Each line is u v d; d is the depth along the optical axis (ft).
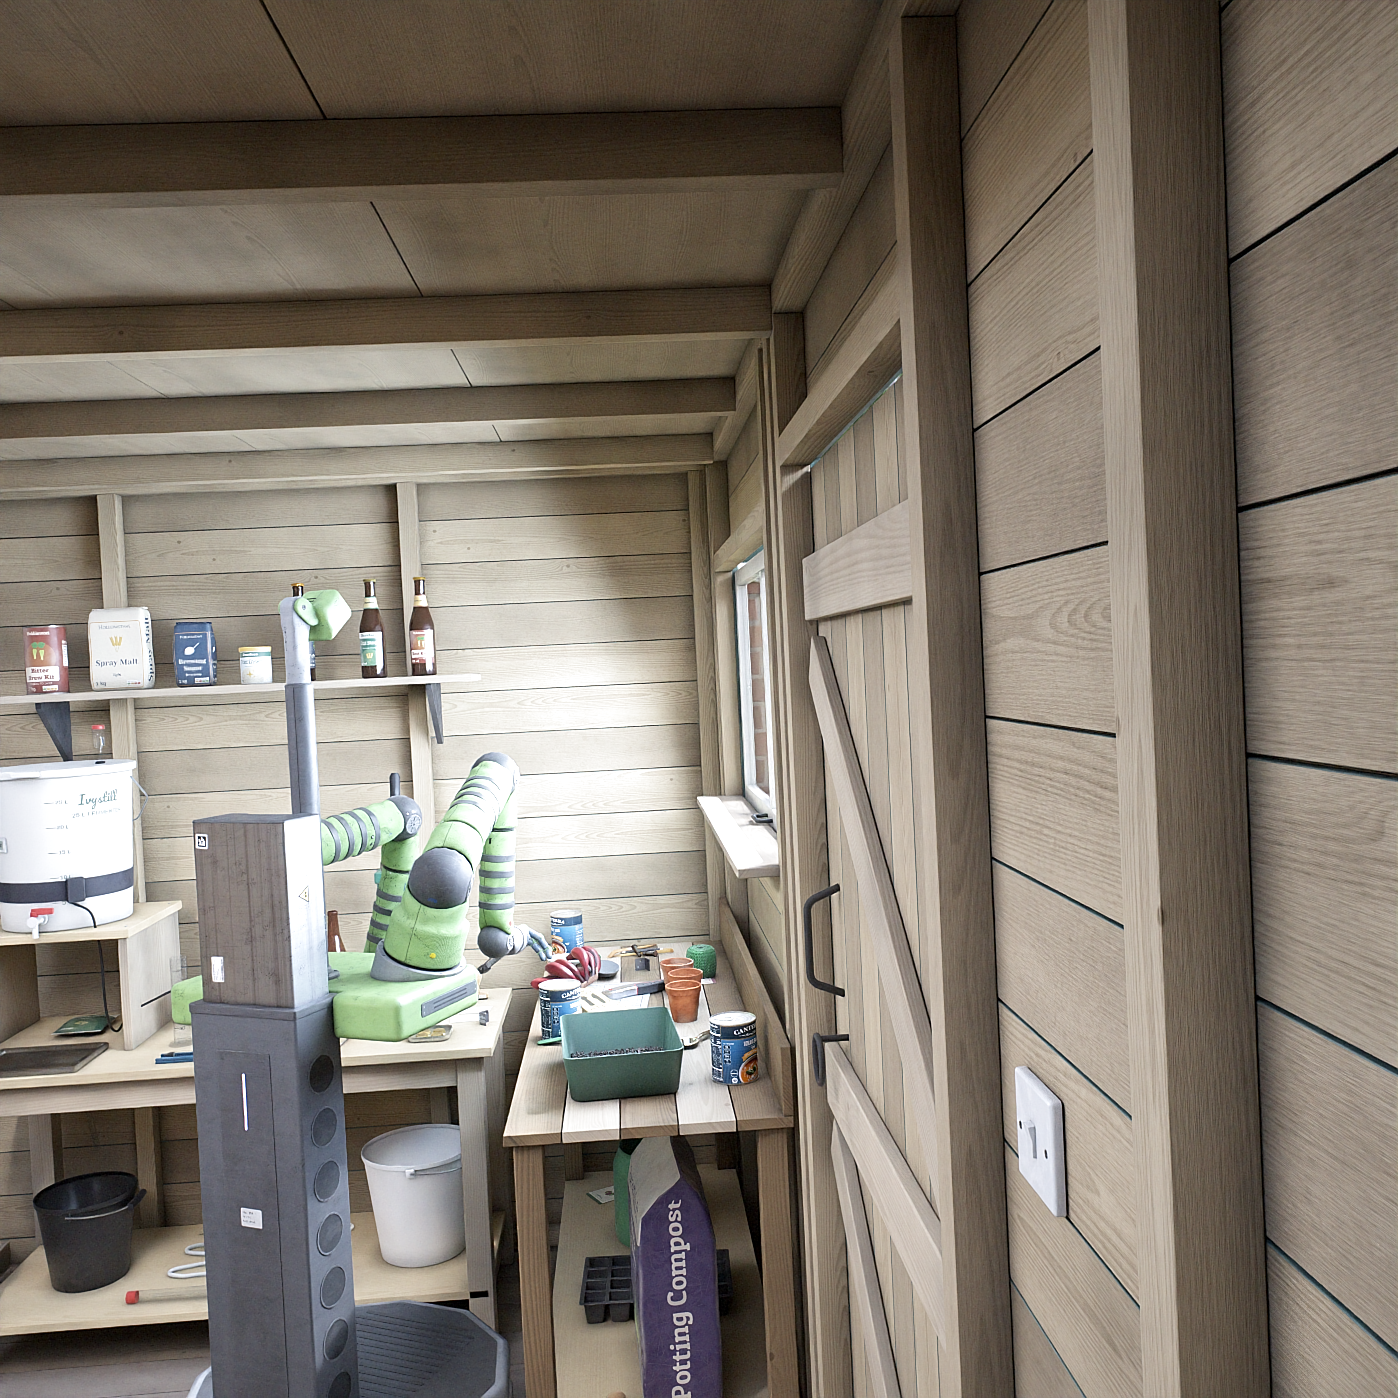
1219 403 2.060
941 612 3.556
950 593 3.556
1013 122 3.086
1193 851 2.076
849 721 5.749
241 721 11.711
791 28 3.851
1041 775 3.119
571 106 4.312
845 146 4.397
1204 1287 2.094
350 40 3.795
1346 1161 1.849
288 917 7.359
